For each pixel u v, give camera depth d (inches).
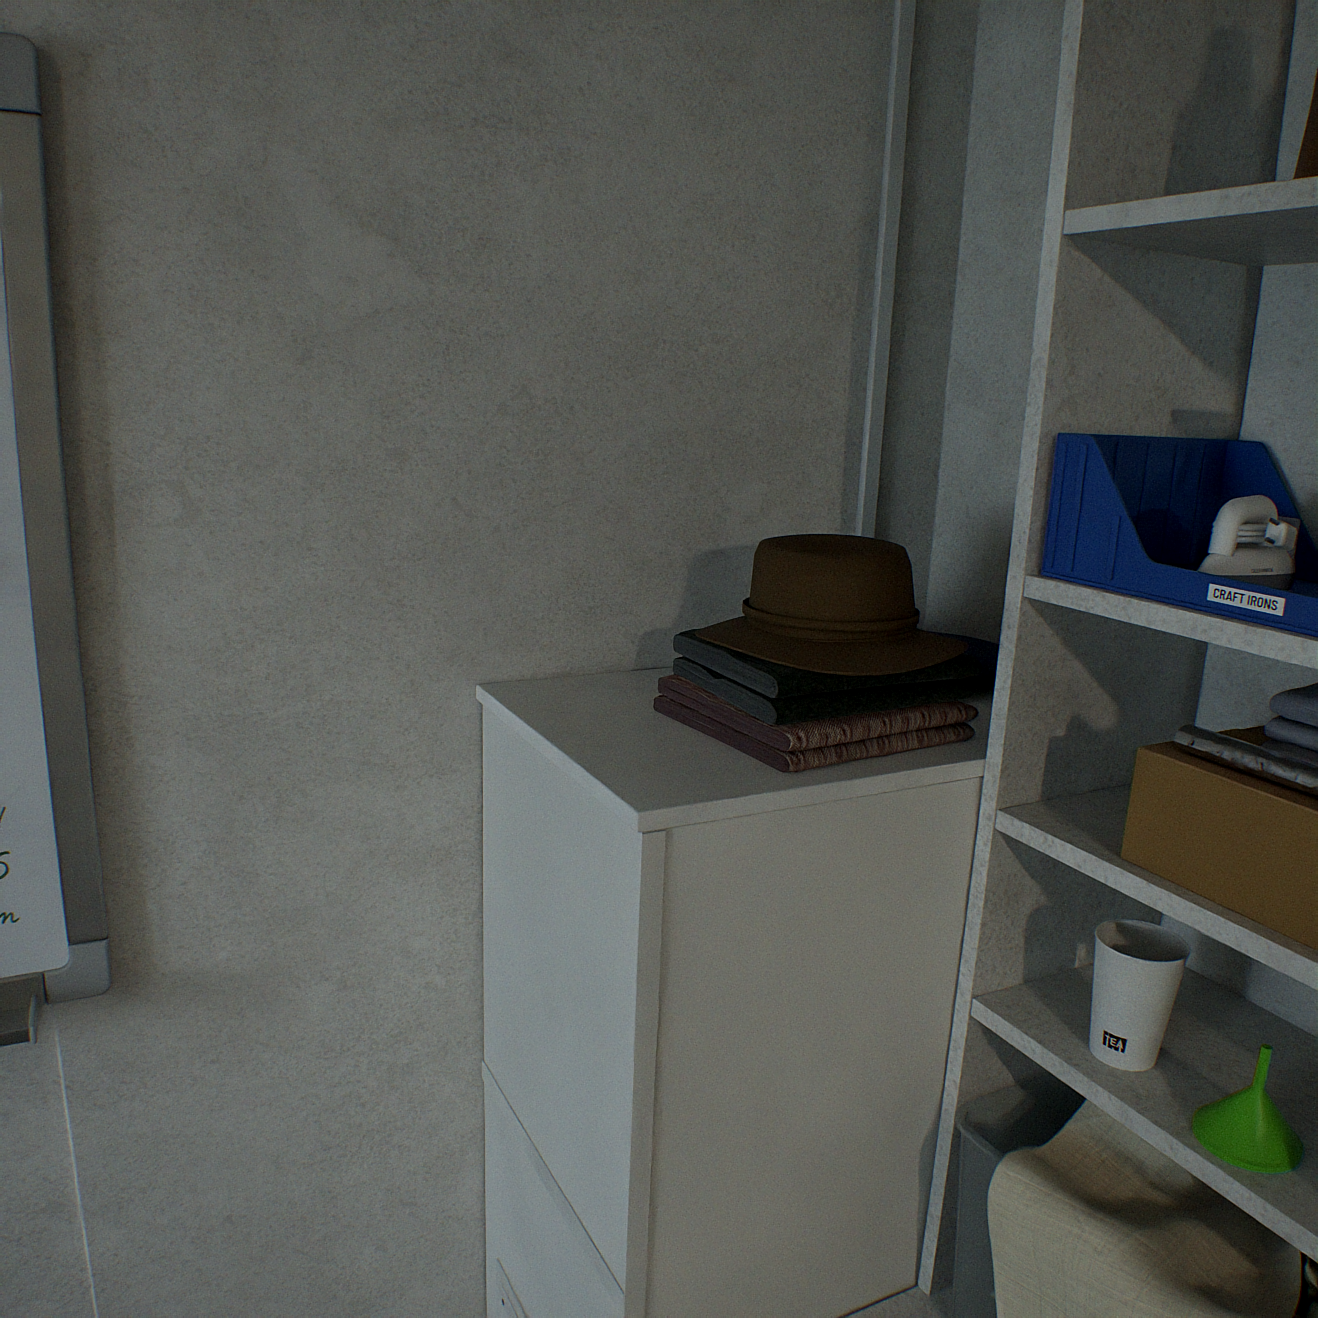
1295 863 34.25
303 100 44.33
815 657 43.87
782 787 41.29
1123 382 42.86
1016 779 45.31
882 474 62.27
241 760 49.57
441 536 51.42
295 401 47.04
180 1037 51.22
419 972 56.23
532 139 48.97
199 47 42.15
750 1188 45.38
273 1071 53.79
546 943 48.54
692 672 49.04
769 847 41.47
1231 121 42.38
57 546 43.29
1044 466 41.94
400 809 53.68
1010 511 59.38
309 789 51.34
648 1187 42.61
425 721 53.21
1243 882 35.96
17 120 39.25
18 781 44.79
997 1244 43.39
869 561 44.47
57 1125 50.04
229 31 42.49
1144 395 43.57
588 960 44.26
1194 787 37.43
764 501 59.09
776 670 43.22
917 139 58.17
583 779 42.40
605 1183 44.59
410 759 53.31
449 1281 61.72
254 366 45.95
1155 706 48.40
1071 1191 42.21
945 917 46.85
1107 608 39.34
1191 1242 40.18
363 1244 58.51
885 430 61.65
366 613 50.65
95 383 43.34
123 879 48.36
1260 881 35.40
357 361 47.83
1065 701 45.58
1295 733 36.87
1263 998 46.98
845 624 44.39
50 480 42.63
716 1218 44.90
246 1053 52.93
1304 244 38.18
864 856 43.82
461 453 50.93
